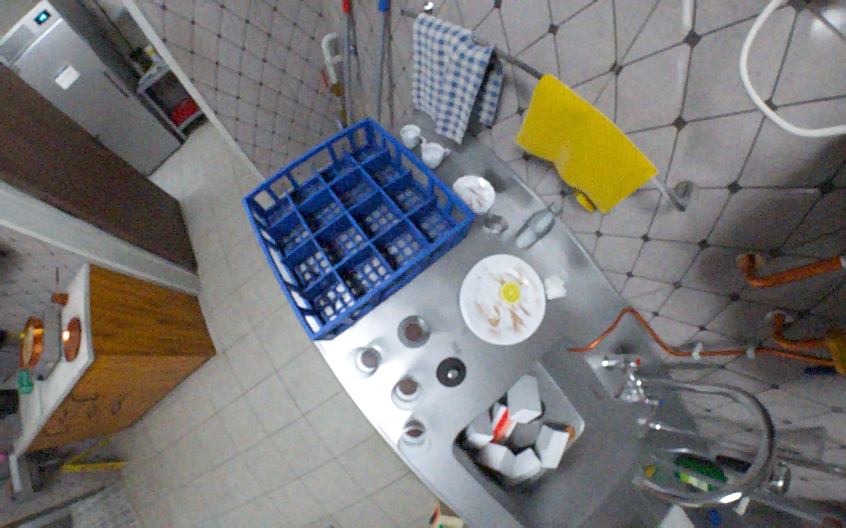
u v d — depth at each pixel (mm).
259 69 695
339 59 805
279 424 1146
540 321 468
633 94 206
